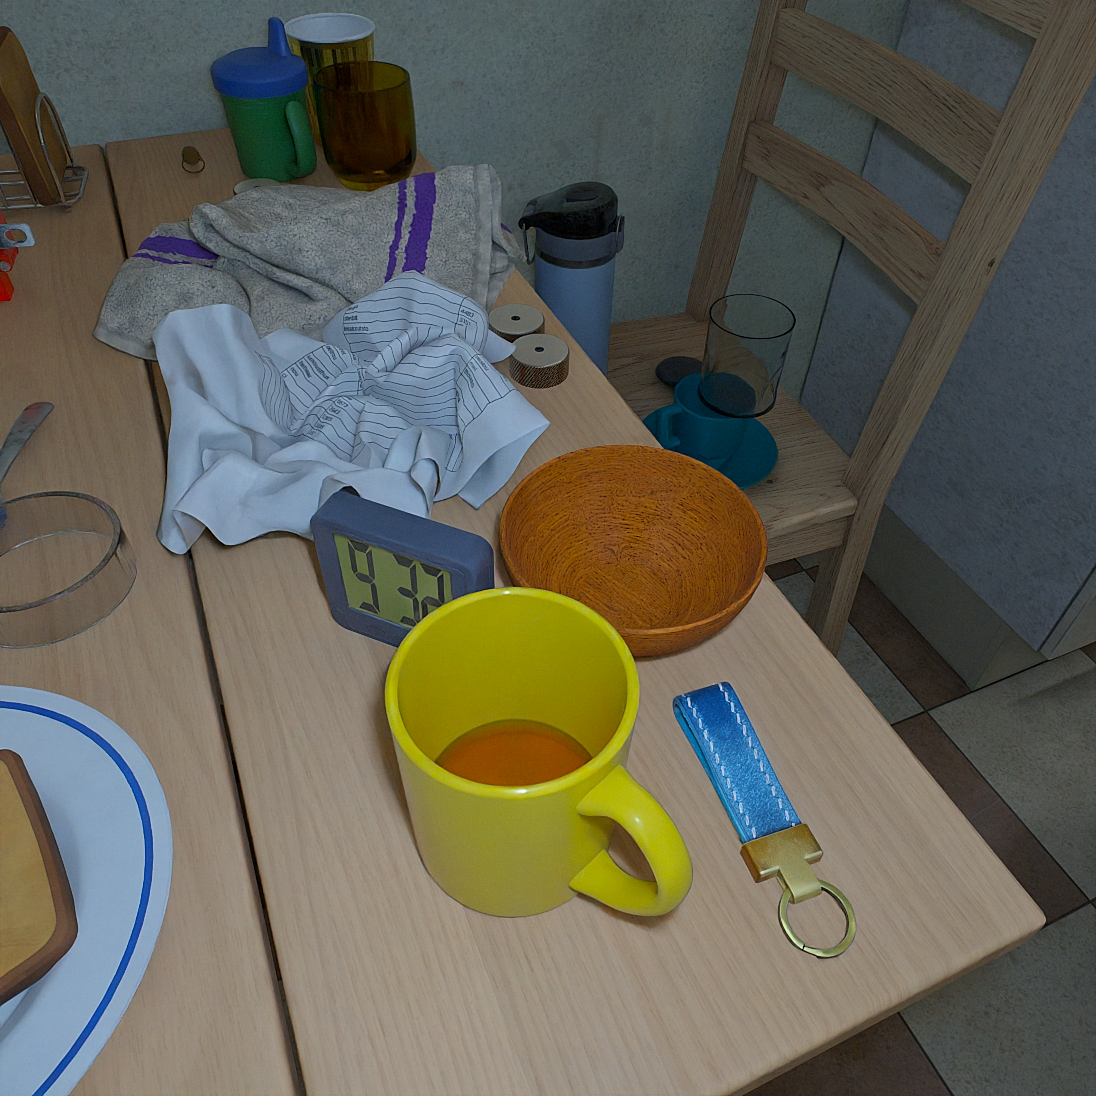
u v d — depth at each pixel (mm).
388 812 351
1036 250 1010
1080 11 617
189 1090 282
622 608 420
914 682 1319
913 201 1156
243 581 435
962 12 1014
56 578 433
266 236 569
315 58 747
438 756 346
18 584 430
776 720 387
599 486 441
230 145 811
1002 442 1130
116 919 301
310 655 404
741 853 341
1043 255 1003
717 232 1077
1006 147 689
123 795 332
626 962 313
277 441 481
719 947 318
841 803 360
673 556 437
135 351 563
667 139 1073
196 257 637
